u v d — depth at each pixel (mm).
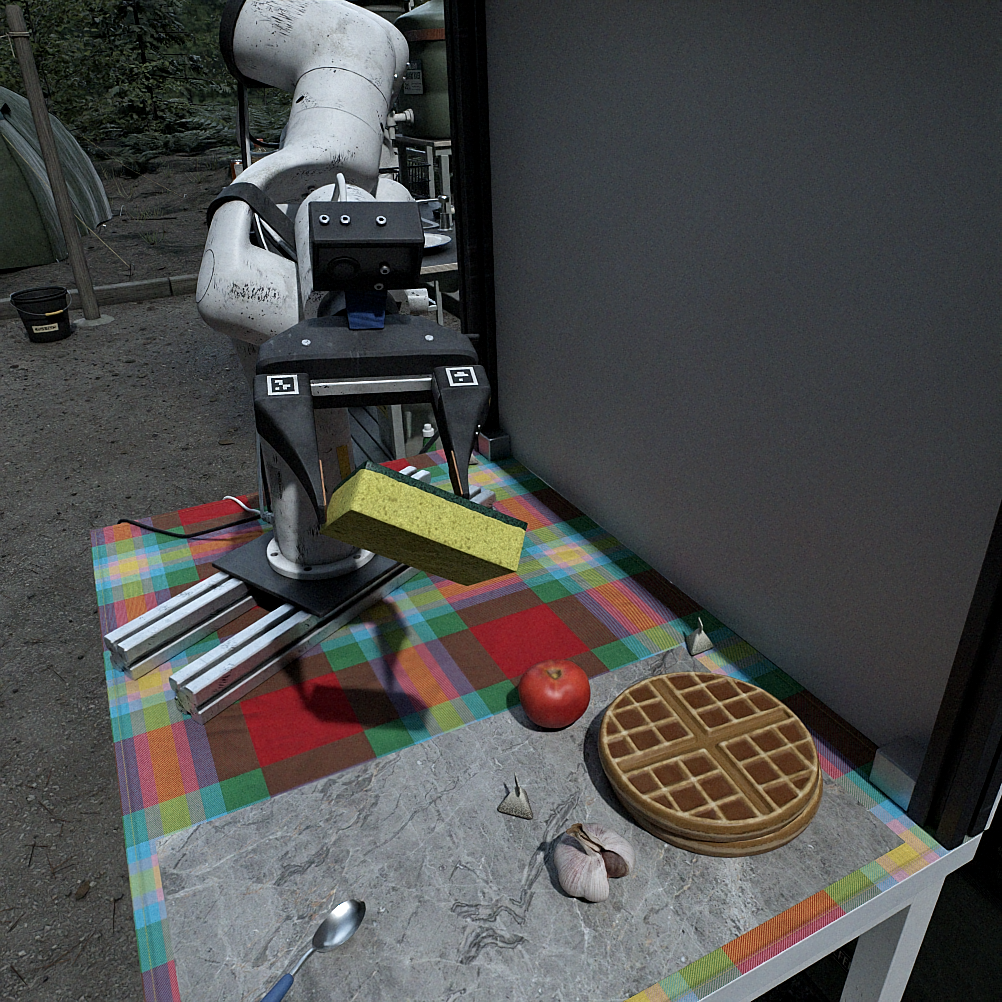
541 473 1179
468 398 515
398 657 838
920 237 557
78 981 1277
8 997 1257
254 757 722
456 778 692
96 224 7543
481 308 1185
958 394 560
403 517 433
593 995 526
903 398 601
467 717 758
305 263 588
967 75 501
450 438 495
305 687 802
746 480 781
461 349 536
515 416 1212
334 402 542
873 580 668
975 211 518
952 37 504
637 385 907
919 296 569
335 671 822
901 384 599
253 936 569
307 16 697
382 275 504
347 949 559
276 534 935
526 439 1197
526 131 990
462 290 1178
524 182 1024
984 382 541
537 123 963
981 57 491
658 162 785
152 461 3018
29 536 2549
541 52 919
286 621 831
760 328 716
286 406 489
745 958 545
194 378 3826
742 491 790
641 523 969
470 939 563
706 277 763
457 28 1002
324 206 480
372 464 432
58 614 2170
